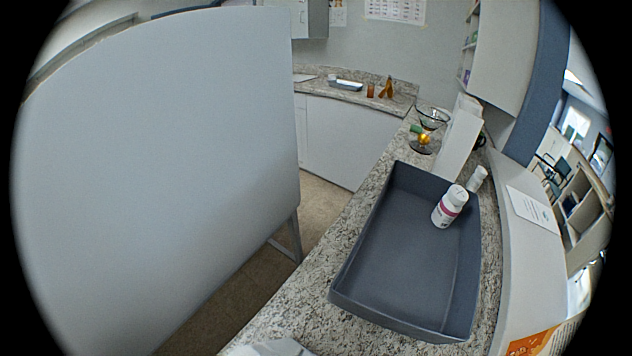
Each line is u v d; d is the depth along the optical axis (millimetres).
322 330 241
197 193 284
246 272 1157
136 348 180
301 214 1534
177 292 297
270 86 321
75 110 70
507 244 237
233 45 216
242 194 385
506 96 397
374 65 1194
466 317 168
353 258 335
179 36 144
